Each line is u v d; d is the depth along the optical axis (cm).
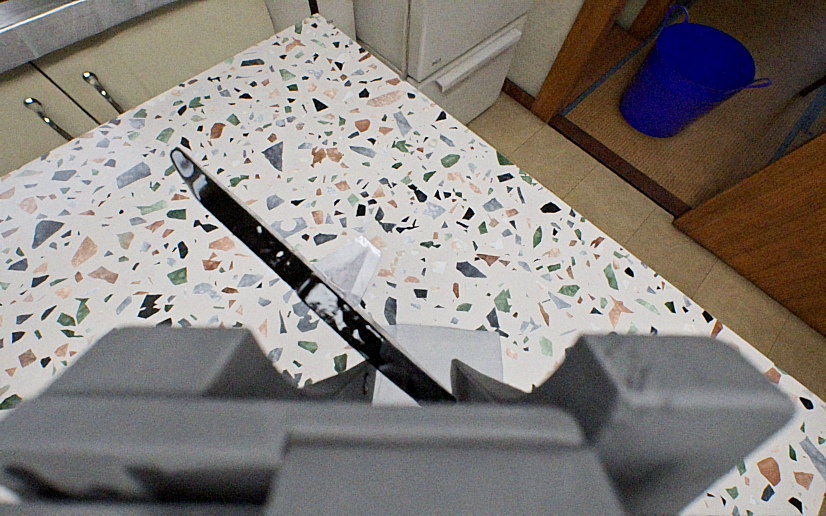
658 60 140.1
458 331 41.9
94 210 47.0
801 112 176.6
